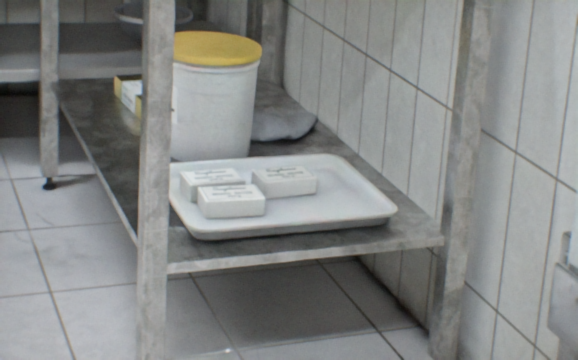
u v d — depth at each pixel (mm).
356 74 2392
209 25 3263
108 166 2085
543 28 1727
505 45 1832
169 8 1581
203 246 1786
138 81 2470
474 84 1820
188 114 2102
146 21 1590
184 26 2967
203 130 2106
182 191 1976
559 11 1686
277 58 2845
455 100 1850
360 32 2363
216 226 1795
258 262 1777
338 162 2150
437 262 1934
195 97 2087
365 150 2366
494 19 1860
